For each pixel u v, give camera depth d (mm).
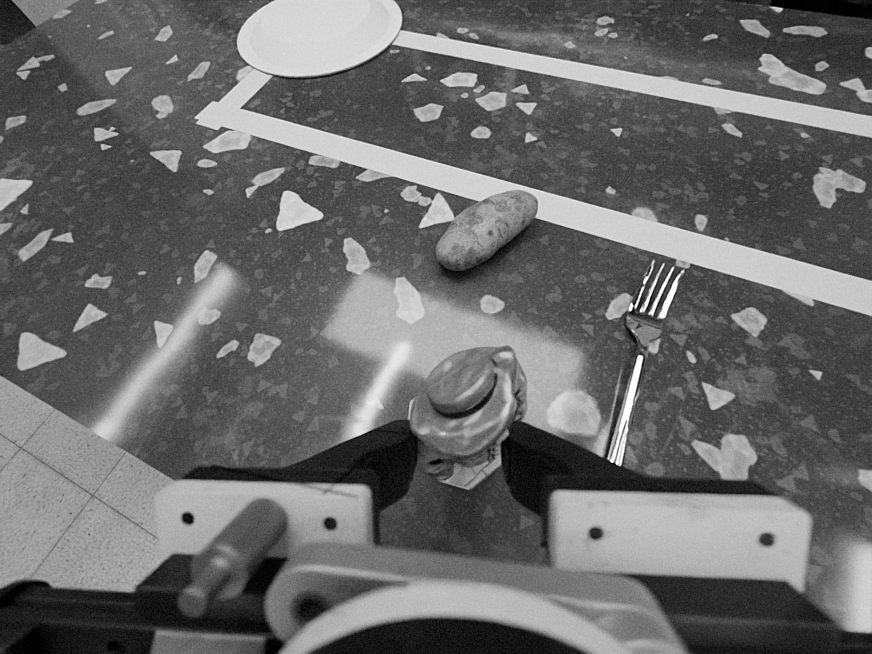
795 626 50
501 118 359
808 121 331
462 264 261
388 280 282
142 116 397
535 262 281
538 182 318
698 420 222
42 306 291
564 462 96
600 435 222
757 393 227
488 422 104
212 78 421
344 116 375
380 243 298
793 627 50
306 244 303
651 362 240
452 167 332
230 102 398
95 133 388
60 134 391
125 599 62
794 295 255
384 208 315
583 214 299
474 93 379
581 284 270
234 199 331
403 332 261
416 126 361
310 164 346
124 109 404
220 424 239
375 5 446
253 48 438
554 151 334
